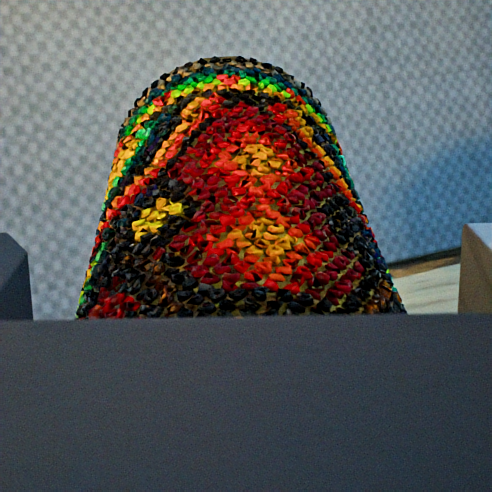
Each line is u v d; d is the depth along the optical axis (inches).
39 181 8.76
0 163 8.63
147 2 9.30
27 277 4.43
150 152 5.92
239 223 4.82
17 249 4.38
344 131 10.08
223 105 6.20
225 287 4.25
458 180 10.62
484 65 10.88
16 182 8.67
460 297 4.49
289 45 9.89
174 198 5.17
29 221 8.69
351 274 4.57
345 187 5.82
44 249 8.73
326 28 10.08
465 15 10.82
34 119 8.78
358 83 10.19
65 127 8.89
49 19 8.90
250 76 6.73
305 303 4.19
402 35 10.46
